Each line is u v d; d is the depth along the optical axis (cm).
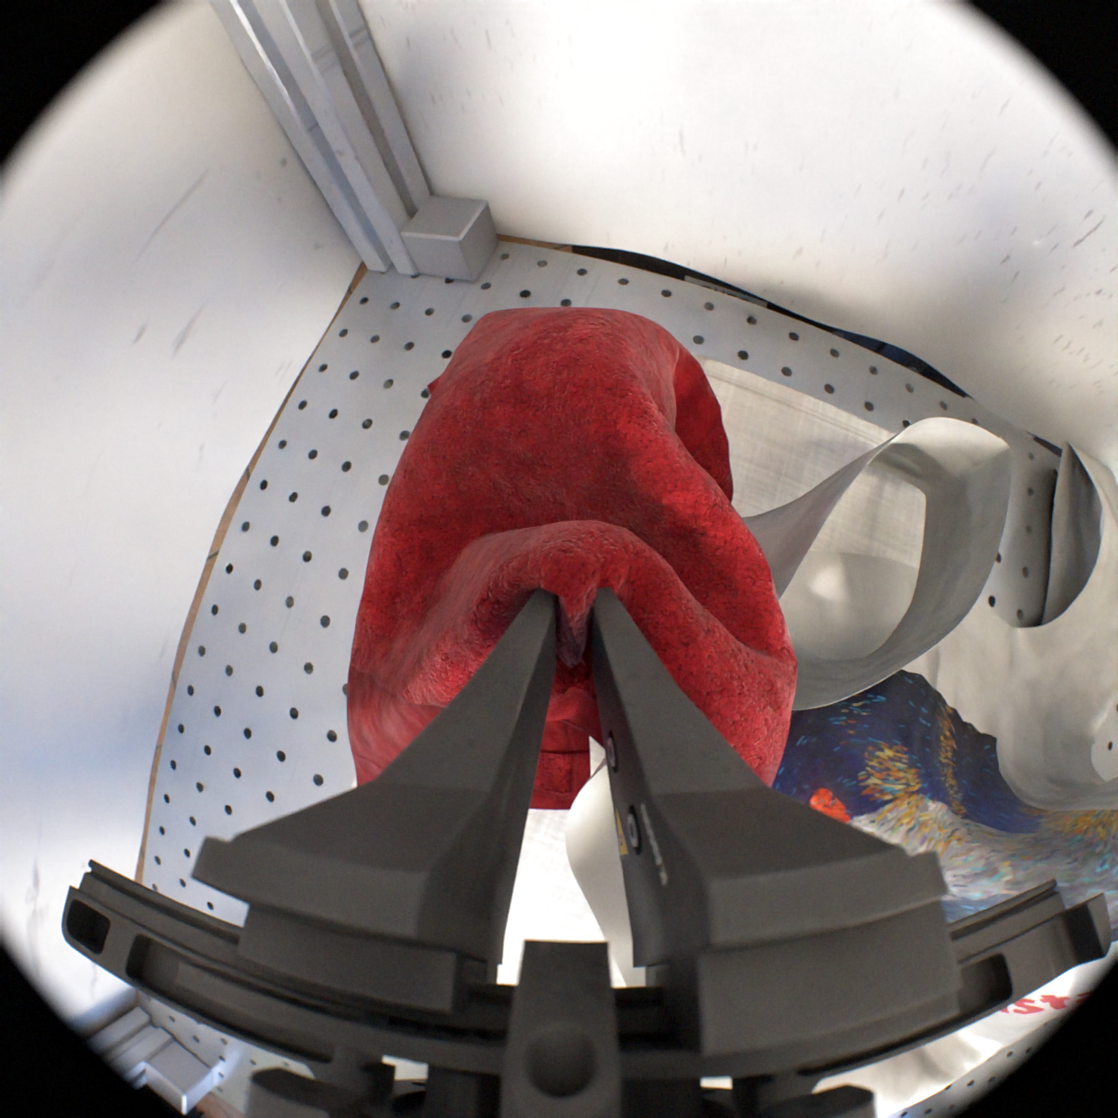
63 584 13.9
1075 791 12.3
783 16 8.6
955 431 14.1
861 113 10.7
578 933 17.4
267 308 20.0
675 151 16.7
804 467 20.7
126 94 7.5
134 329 13.5
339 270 24.1
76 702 15.1
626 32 11.4
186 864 19.4
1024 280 13.2
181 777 20.4
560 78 14.1
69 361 11.3
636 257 43.1
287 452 23.5
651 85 13.6
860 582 19.2
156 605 19.8
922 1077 8.9
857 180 13.6
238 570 22.4
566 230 23.6
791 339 23.1
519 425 15.4
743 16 9.3
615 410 13.4
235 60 10.6
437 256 22.9
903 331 20.7
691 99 13.7
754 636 11.8
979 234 12.9
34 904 11.2
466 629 11.1
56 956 11.8
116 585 16.9
